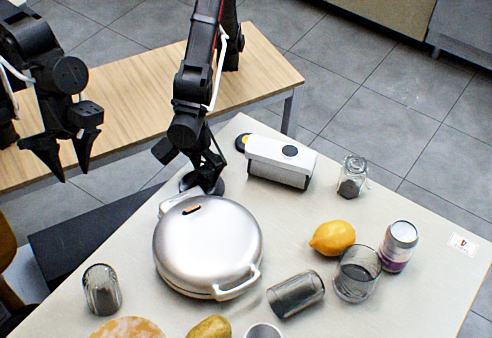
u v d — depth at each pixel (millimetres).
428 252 1305
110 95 1538
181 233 1192
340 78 2797
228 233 1199
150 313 1172
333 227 1247
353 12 2978
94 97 1529
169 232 1193
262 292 1217
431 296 1235
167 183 1385
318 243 1248
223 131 1505
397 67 2876
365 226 1340
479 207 2345
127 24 2963
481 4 2541
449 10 2641
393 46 2981
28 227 2156
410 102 2719
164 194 1364
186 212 1227
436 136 2587
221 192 1368
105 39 2877
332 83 2770
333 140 2533
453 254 1306
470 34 2655
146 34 2921
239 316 1179
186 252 1164
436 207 2332
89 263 1236
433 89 2787
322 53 2910
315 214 1354
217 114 1532
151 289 1206
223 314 1180
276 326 1170
